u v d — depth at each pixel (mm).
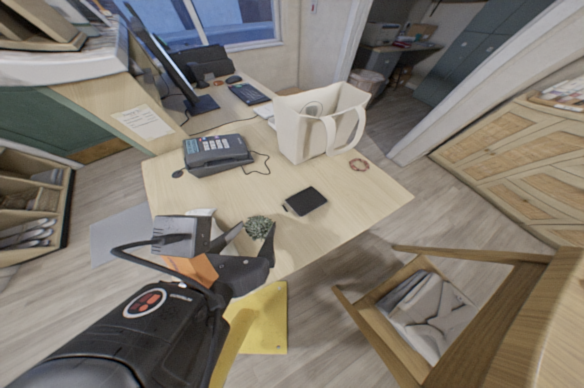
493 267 903
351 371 640
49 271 858
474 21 1229
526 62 507
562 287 257
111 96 284
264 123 583
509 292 310
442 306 504
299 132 323
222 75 843
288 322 772
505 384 200
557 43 461
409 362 509
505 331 257
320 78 1493
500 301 303
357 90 337
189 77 765
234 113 622
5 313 756
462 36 1323
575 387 198
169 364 60
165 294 84
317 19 1053
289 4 1037
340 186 431
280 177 445
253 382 617
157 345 59
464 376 234
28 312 752
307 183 435
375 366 650
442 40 1643
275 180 440
